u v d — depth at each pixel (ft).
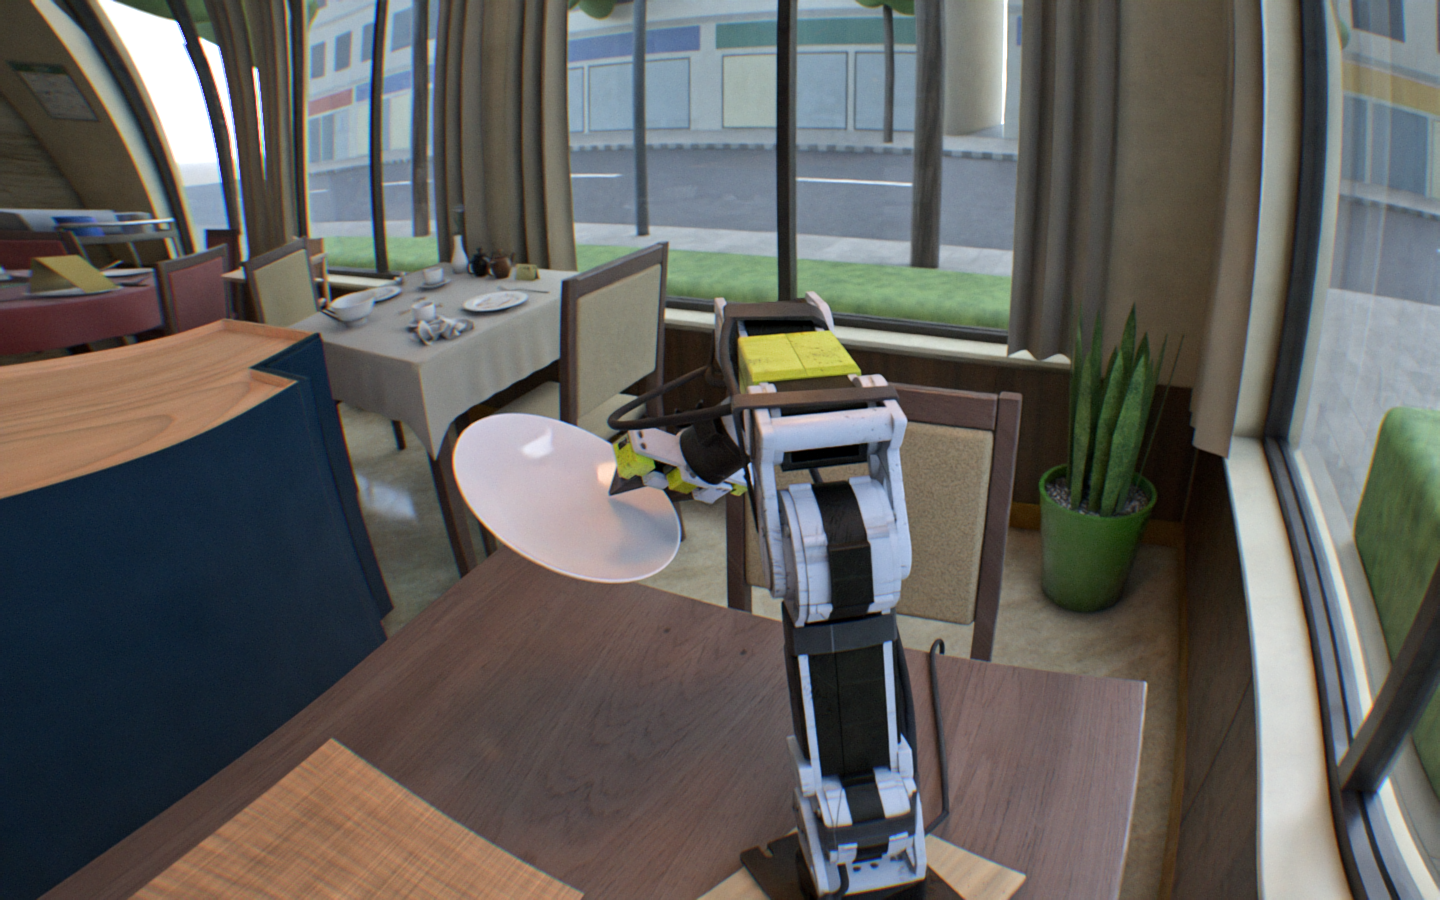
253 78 9.929
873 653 1.475
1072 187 6.859
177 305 7.452
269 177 10.210
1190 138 6.496
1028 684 2.571
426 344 5.785
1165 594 6.899
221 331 5.053
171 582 2.924
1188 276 6.877
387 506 7.739
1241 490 5.033
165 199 12.642
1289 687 3.117
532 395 7.308
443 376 5.660
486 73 8.412
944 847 1.838
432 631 2.573
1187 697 5.145
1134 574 7.244
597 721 2.290
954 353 7.713
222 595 3.159
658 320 6.973
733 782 2.104
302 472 3.877
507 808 1.811
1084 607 6.653
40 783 2.707
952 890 1.649
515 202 8.525
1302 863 2.077
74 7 11.404
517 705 2.289
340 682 2.130
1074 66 6.508
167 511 2.891
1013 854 1.833
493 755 2.023
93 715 2.767
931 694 2.534
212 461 3.112
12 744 2.626
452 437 9.621
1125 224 6.914
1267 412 5.684
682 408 8.900
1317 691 3.044
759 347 1.709
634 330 6.584
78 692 2.718
